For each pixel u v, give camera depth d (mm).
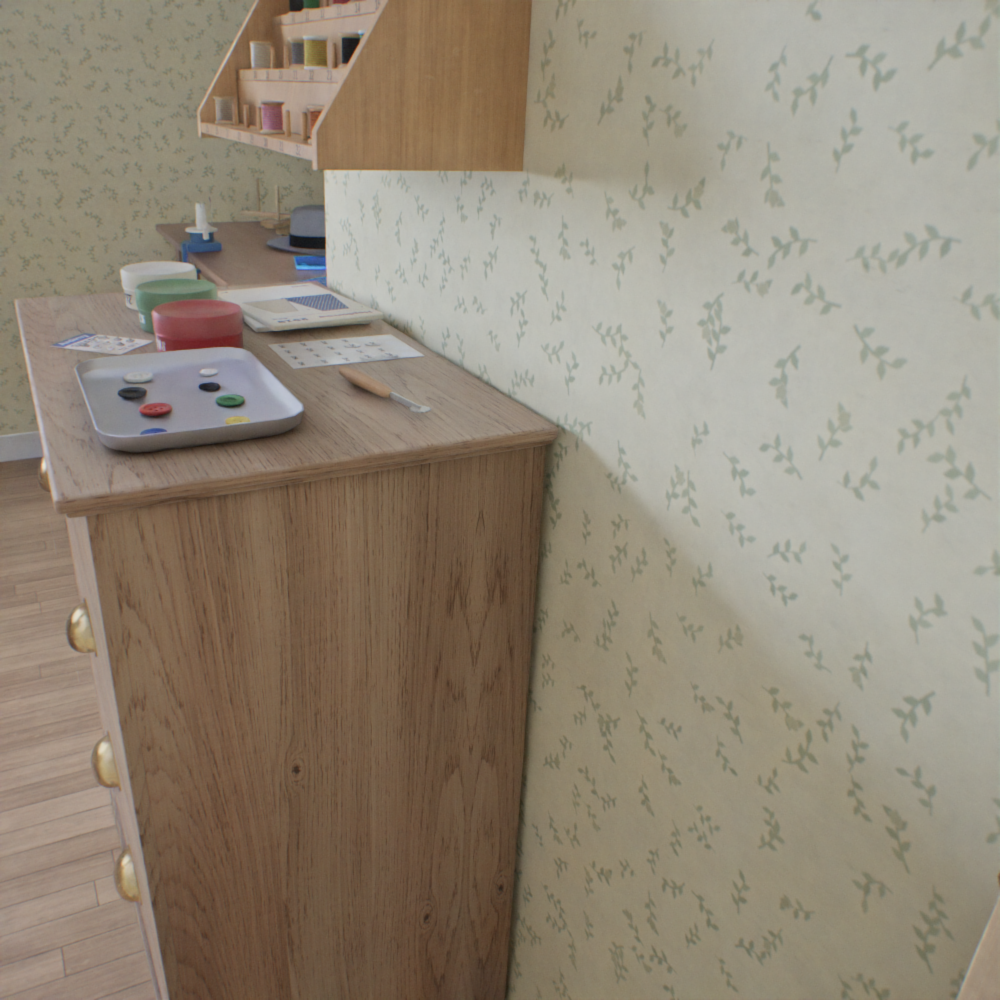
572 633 882
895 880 567
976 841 509
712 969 761
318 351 1004
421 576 832
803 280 558
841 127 513
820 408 563
